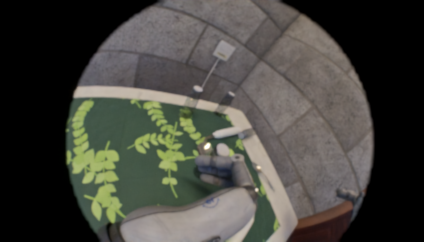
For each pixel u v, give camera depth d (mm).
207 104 439
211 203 74
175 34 322
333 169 300
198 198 214
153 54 360
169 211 62
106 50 219
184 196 201
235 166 122
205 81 581
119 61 301
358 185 200
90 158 127
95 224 78
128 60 322
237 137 414
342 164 271
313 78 346
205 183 242
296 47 372
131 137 203
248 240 203
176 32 316
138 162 187
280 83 478
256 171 361
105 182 129
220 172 150
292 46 387
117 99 224
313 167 369
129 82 411
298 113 422
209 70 538
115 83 371
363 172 189
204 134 330
